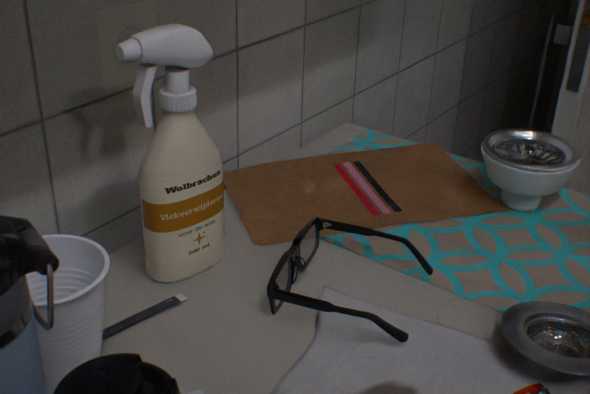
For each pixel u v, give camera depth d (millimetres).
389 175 994
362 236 859
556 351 695
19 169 743
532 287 783
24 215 766
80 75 768
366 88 1278
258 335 702
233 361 670
